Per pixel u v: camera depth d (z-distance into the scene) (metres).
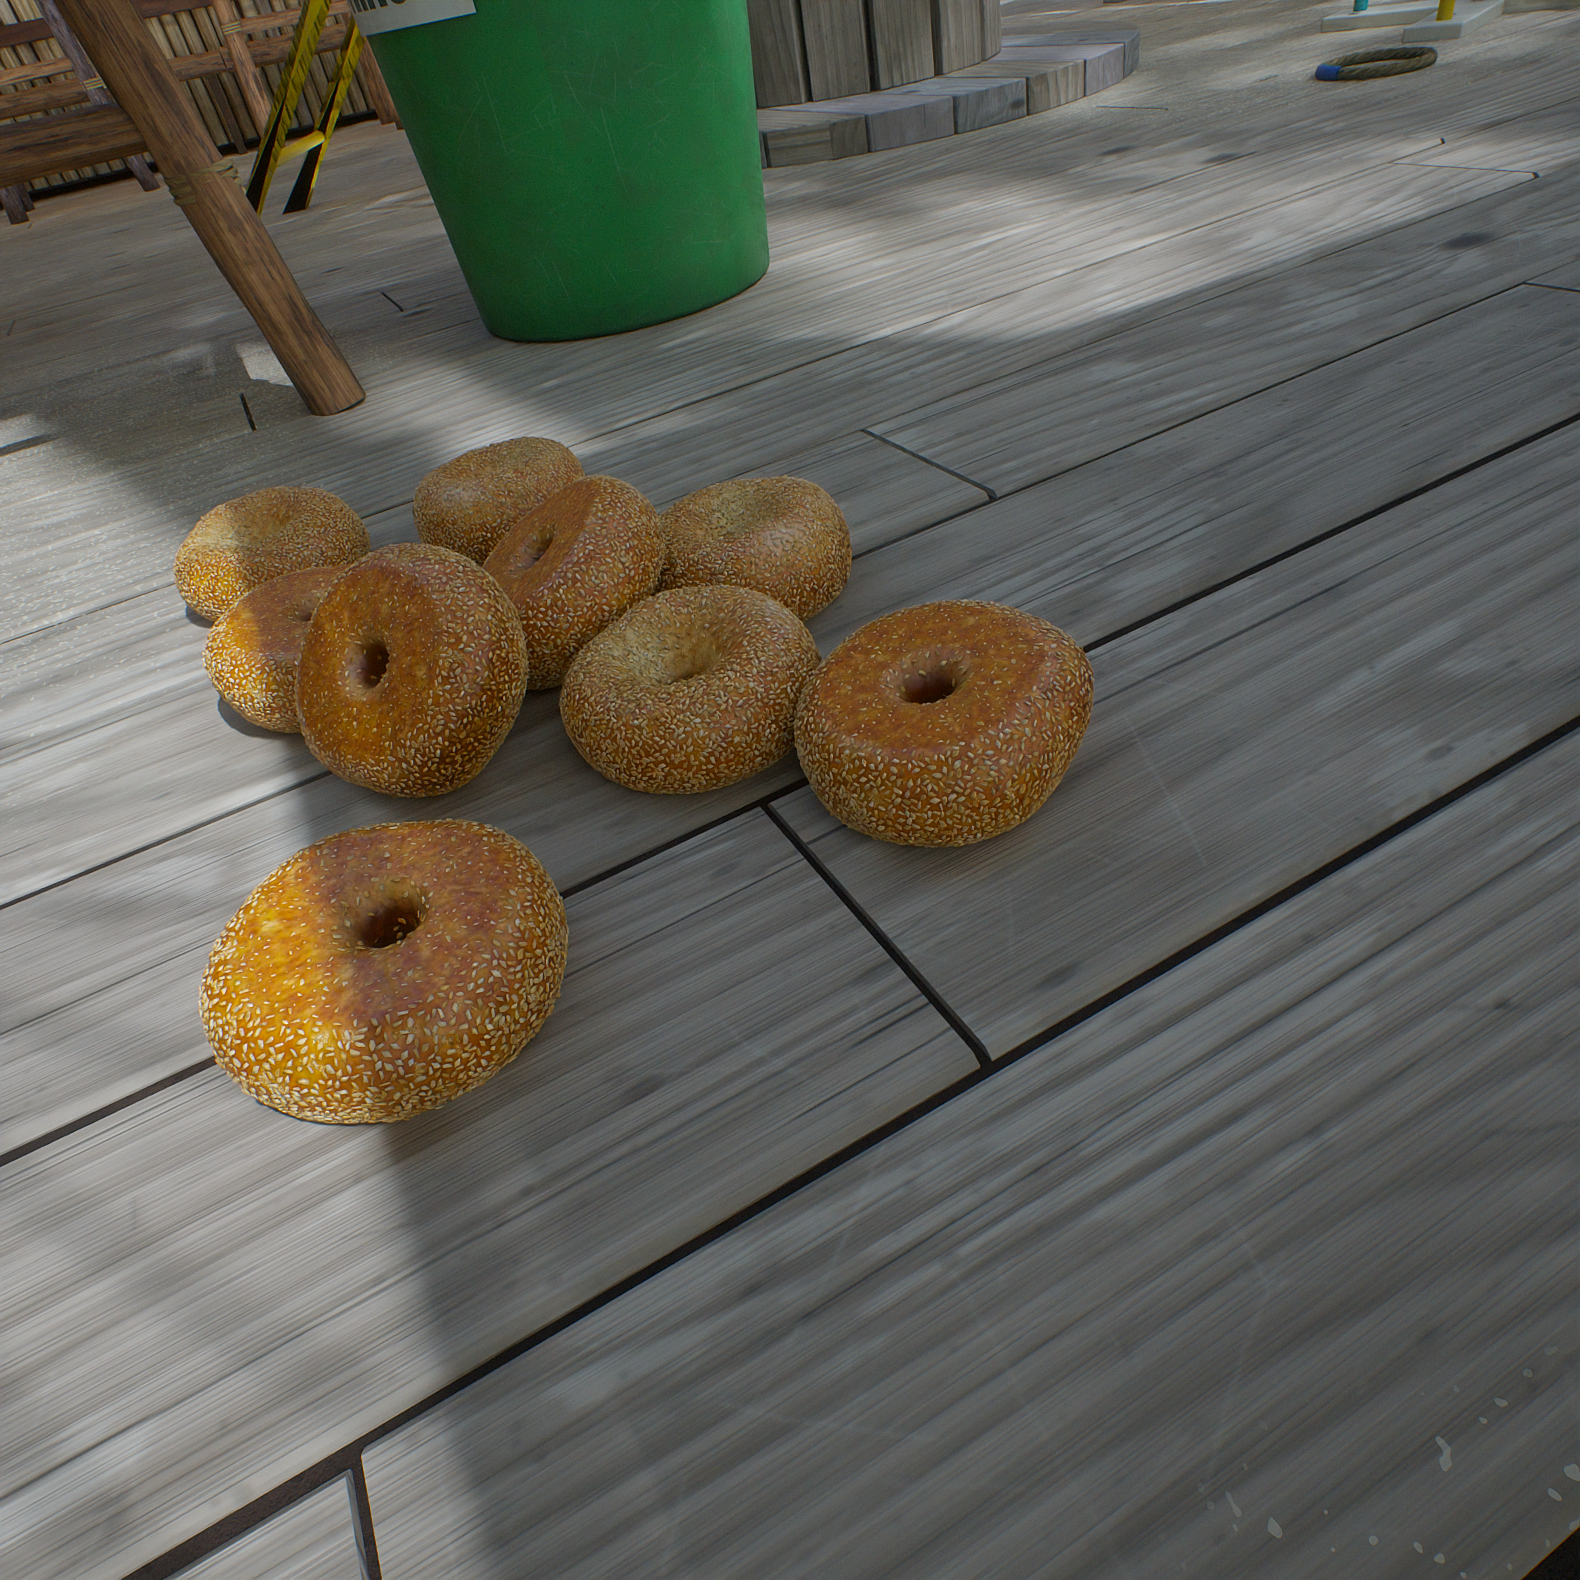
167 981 0.359
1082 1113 0.263
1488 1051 0.257
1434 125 0.988
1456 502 0.459
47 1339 0.263
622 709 0.372
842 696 0.350
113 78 0.721
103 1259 0.278
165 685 0.536
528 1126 0.288
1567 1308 0.212
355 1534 0.218
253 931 0.297
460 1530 0.214
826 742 0.338
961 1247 0.242
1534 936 0.280
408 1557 0.212
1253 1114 0.255
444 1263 0.261
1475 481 0.471
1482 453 0.492
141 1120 0.313
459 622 0.378
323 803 0.426
